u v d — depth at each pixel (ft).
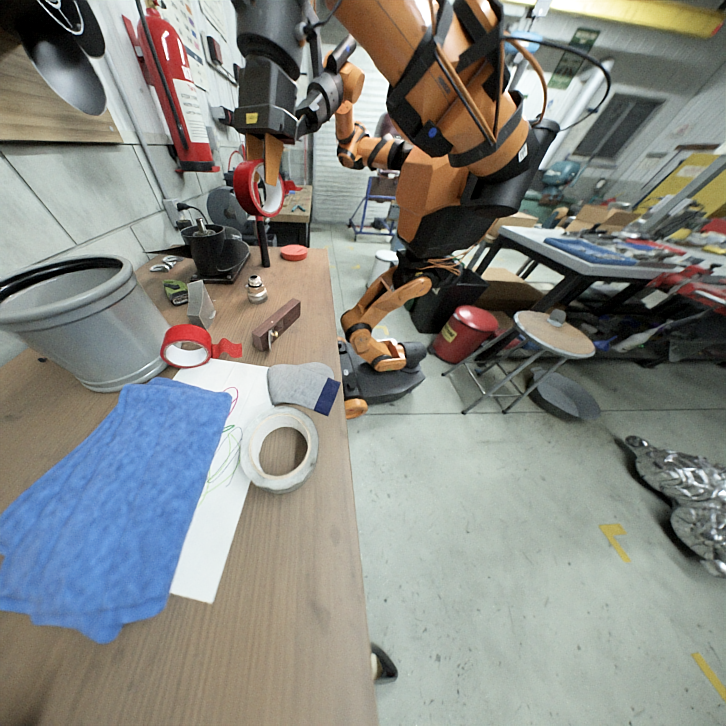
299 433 0.976
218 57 3.361
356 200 13.048
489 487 3.216
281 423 0.955
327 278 2.126
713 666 2.003
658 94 9.529
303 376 1.202
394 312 6.668
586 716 1.800
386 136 2.252
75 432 0.910
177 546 0.624
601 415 4.251
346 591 0.618
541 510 3.008
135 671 0.492
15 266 1.219
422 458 3.507
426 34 0.696
